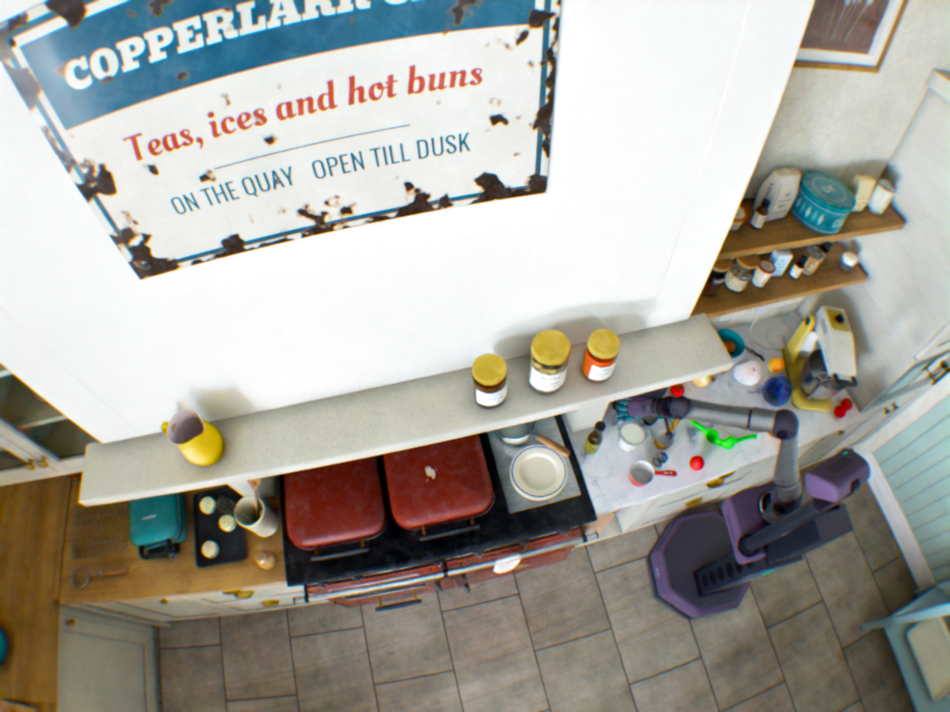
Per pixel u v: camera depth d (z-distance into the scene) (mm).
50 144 443
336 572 1605
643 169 702
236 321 774
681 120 637
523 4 467
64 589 1537
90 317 676
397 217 681
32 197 488
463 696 2074
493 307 898
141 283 656
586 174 691
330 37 456
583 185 708
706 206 794
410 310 854
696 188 754
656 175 717
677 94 600
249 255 673
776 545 1470
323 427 975
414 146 593
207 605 1929
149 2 368
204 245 632
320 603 2357
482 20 476
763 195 1340
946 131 1127
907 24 947
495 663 2160
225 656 2183
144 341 753
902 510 2229
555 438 1858
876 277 1609
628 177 710
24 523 1693
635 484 1719
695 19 508
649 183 728
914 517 2136
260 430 976
